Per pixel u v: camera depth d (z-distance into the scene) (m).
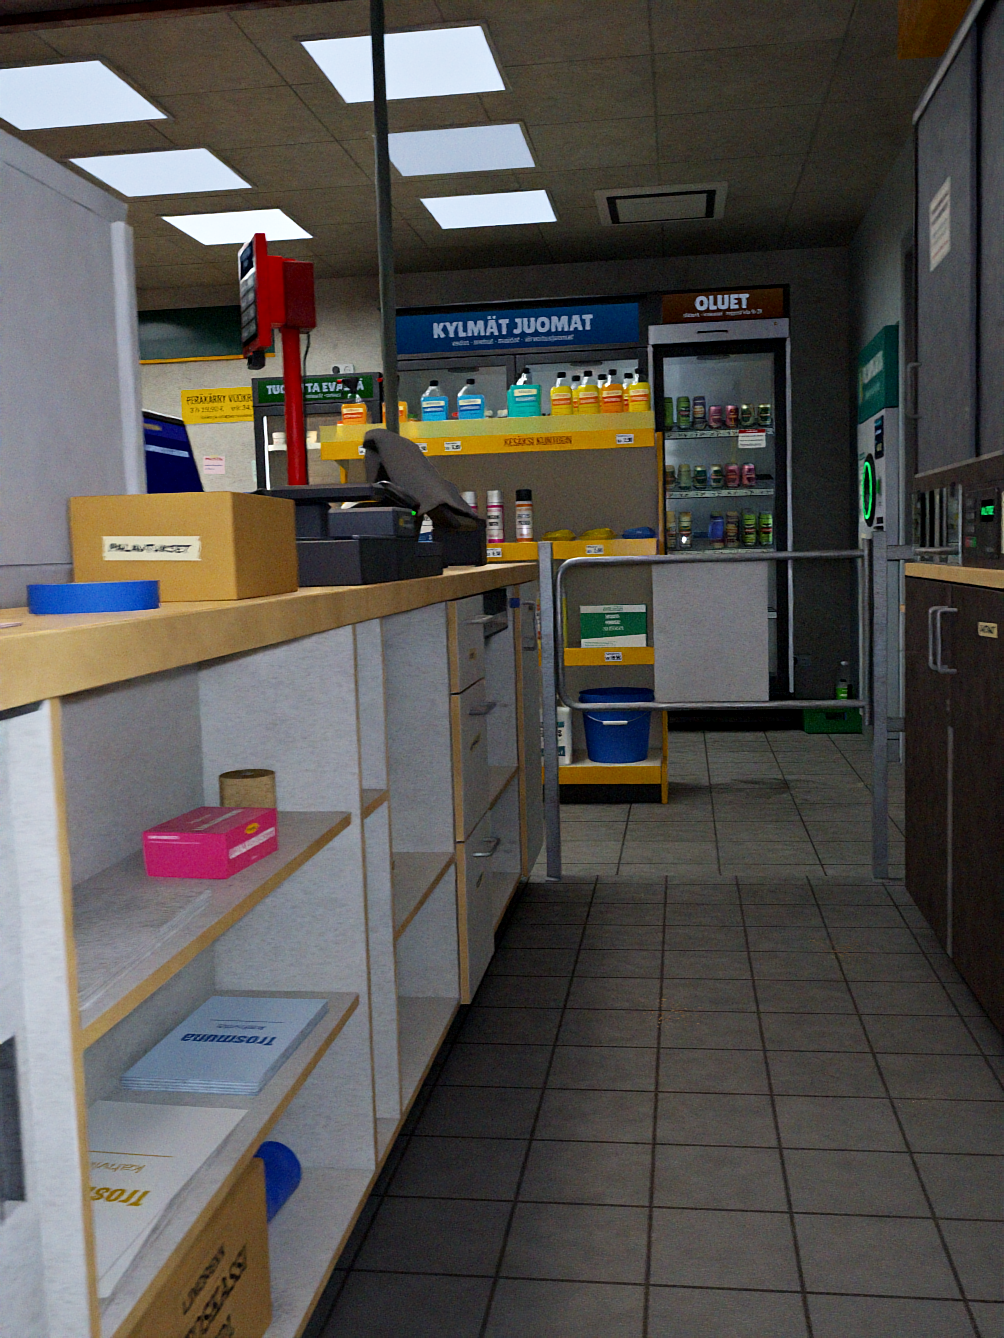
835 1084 2.272
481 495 5.182
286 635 1.341
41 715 0.882
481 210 5.879
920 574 2.877
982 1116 2.128
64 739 1.354
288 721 1.720
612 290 7.057
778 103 4.586
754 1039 2.489
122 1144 1.257
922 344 2.953
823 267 6.892
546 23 3.822
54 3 3.577
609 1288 1.669
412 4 3.659
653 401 6.460
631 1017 2.626
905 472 5.195
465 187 5.531
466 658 2.460
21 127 4.559
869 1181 1.925
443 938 2.428
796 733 6.400
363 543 1.733
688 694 3.656
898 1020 2.563
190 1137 1.268
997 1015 2.225
